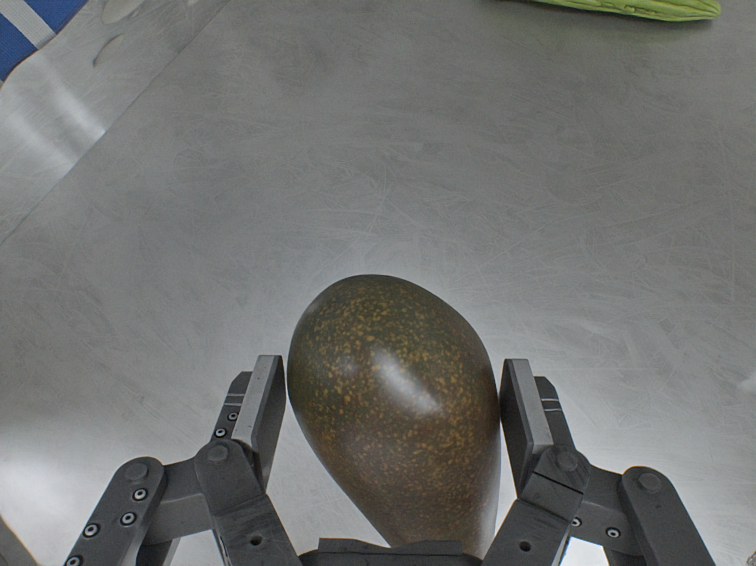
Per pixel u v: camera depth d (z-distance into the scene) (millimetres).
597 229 390
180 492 137
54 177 478
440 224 411
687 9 411
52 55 416
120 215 461
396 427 155
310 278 415
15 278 460
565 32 444
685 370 352
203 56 499
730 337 354
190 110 482
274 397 169
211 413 396
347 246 418
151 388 409
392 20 476
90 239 459
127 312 432
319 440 169
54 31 257
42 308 446
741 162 387
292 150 452
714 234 375
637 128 408
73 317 439
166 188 461
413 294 169
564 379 363
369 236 417
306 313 176
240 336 410
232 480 134
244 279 424
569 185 403
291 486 371
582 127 416
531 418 152
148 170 470
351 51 473
